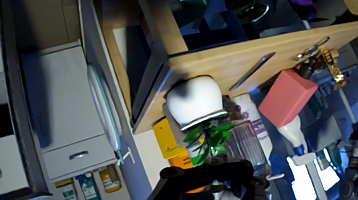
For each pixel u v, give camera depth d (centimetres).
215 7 82.3
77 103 135.7
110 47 67.6
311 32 37.4
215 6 81.6
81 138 130.5
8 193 41.8
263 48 33.5
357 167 60.4
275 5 63.9
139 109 54.5
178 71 29.5
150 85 41.6
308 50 43.8
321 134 99.9
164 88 34.1
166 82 31.8
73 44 149.8
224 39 110.9
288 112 56.0
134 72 73.6
